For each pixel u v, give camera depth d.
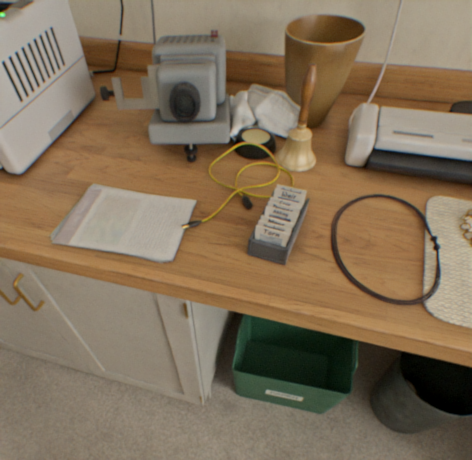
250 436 1.123
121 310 0.704
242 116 0.688
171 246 0.536
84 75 0.753
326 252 0.528
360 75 0.764
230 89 0.830
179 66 0.551
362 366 1.248
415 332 0.447
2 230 0.575
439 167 0.583
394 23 0.668
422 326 0.451
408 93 0.766
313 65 0.525
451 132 0.584
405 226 0.555
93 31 0.867
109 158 0.683
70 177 0.652
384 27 0.703
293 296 0.484
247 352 1.287
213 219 0.575
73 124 0.759
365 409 1.161
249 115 0.700
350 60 0.606
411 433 1.097
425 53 0.718
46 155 0.695
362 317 0.462
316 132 0.715
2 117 0.581
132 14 0.812
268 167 0.652
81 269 0.544
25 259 0.570
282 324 1.178
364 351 1.281
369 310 0.467
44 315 0.836
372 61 0.753
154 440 1.124
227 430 1.136
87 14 0.840
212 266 0.518
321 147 0.684
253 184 0.625
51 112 0.684
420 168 0.584
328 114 0.754
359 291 0.485
